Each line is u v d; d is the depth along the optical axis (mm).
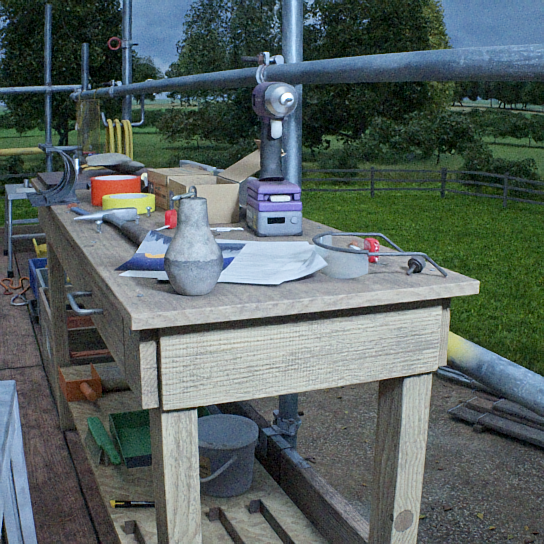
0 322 3499
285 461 1809
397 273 997
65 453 2183
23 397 2600
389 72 1200
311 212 24322
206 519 1448
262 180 1310
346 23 47930
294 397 1910
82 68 4940
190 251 851
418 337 975
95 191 1621
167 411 878
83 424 1880
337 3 47820
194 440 899
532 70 880
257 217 1248
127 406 2006
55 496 1925
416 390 1006
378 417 1070
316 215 23626
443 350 1009
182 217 858
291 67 1566
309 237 1254
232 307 838
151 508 1483
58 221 1474
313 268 966
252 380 898
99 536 1742
